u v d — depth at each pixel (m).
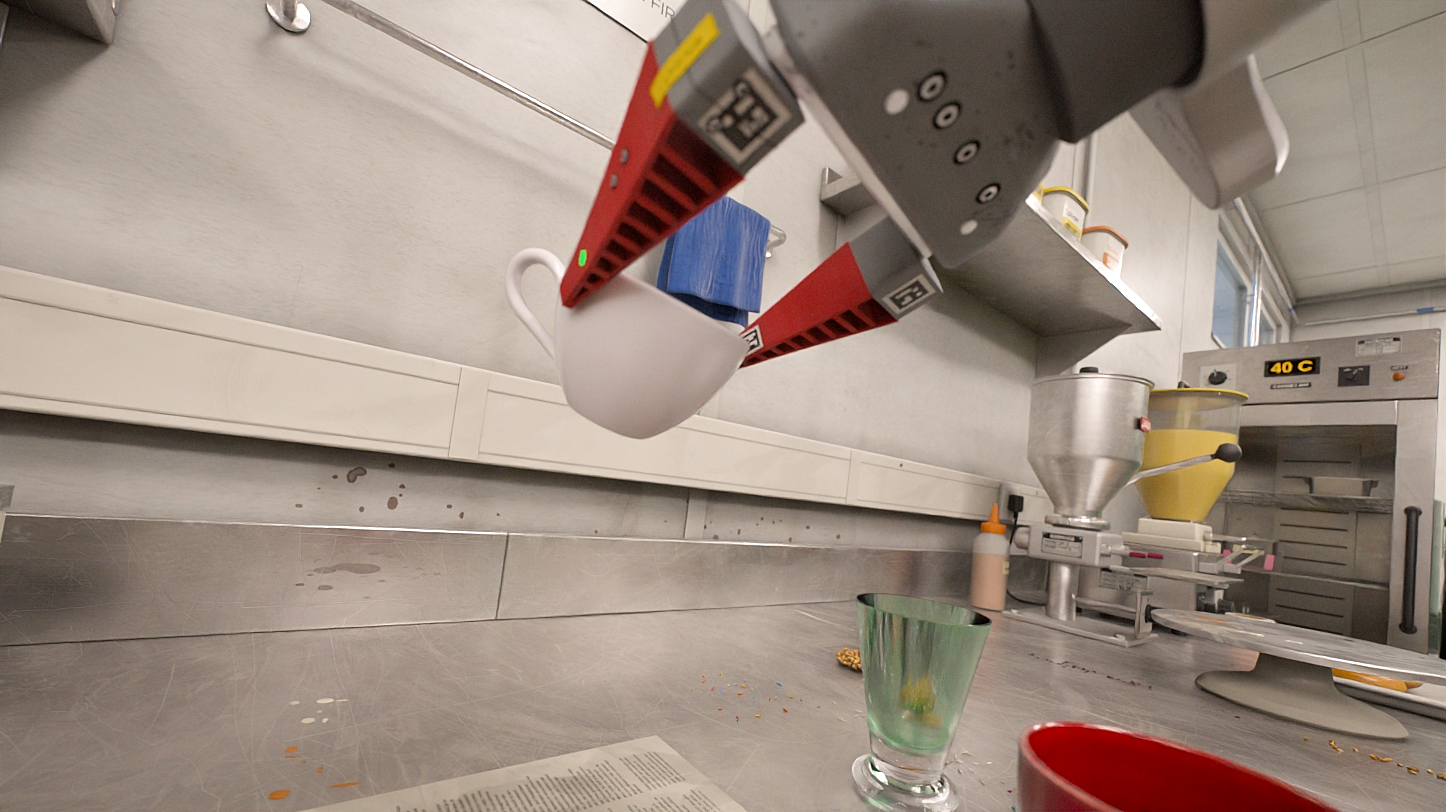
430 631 0.550
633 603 0.722
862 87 0.138
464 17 0.596
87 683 0.362
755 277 0.777
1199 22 0.129
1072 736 0.196
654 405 0.222
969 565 1.255
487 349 0.619
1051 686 0.615
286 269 0.509
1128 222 1.897
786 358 0.906
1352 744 0.540
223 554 0.474
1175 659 0.833
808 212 0.929
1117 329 1.355
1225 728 0.542
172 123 0.460
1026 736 0.179
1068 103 0.143
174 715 0.335
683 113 0.137
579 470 0.641
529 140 0.641
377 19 0.497
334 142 0.528
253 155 0.492
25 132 0.413
